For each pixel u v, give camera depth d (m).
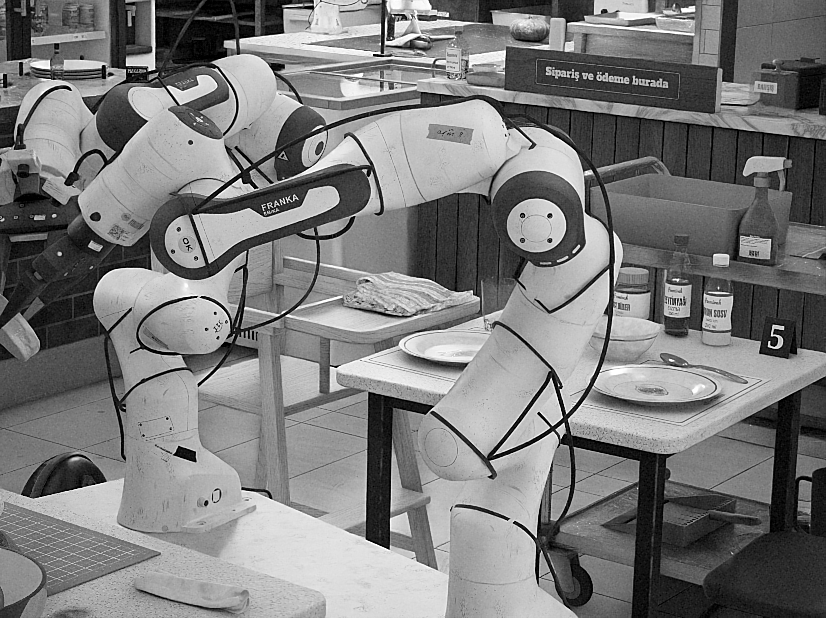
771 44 8.717
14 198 2.642
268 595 2.588
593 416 3.403
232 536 3.073
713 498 4.680
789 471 3.852
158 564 2.685
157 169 2.370
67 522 2.826
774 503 3.881
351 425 5.866
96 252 2.434
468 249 6.366
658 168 4.743
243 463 5.499
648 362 3.749
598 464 5.563
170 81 2.774
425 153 2.312
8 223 2.614
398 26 9.917
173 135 2.359
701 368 3.680
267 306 4.447
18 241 2.630
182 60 12.691
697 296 5.904
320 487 5.317
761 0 8.574
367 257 6.370
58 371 6.102
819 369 3.756
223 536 3.072
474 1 11.380
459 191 2.367
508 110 6.182
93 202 2.400
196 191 2.340
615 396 3.443
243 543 3.045
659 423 3.372
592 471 5.502
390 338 4.274
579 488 5.359
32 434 5.710
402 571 2.947
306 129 3.038
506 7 11.626
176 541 3.046
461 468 2.428
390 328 3.874
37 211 2.622
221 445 5.651
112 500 3.221
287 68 12.082
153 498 3.079
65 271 2.422
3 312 2.454
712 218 4.190
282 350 4.460
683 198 4.534
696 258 4.183
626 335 3.837
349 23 11.961
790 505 3.881
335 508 5.158
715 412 3.443
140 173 2.374
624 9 11.004
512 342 2.426
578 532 4.542
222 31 13.542
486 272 6.340
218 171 2.392
